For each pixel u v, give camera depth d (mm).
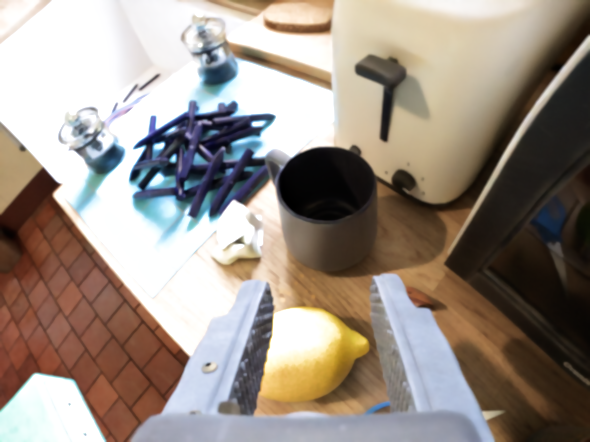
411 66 183
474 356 279
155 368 1308
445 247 309
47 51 657
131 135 429
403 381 83
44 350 1436
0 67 624
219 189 368
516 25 145
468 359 280
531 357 268
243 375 94
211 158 365
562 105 106
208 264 346
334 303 314
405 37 170
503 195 164
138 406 1280
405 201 329
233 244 329
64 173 454
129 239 373
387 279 126
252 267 337
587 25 319
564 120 109
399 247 317
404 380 82
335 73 241
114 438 1266
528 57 163
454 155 235
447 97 186
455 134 212
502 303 251
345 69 225
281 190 260
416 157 259
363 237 262
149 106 444
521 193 152
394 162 286
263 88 408
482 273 248
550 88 114
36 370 1417
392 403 95
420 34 164
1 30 618
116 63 775
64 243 1586
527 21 145
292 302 321
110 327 1393
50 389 356
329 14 393
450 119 201
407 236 319
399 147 263
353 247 267
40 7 633
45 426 328
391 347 96
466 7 149
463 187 289
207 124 364
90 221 395
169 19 619
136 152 414
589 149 111
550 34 161
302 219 235
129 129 434
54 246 1599
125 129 438
